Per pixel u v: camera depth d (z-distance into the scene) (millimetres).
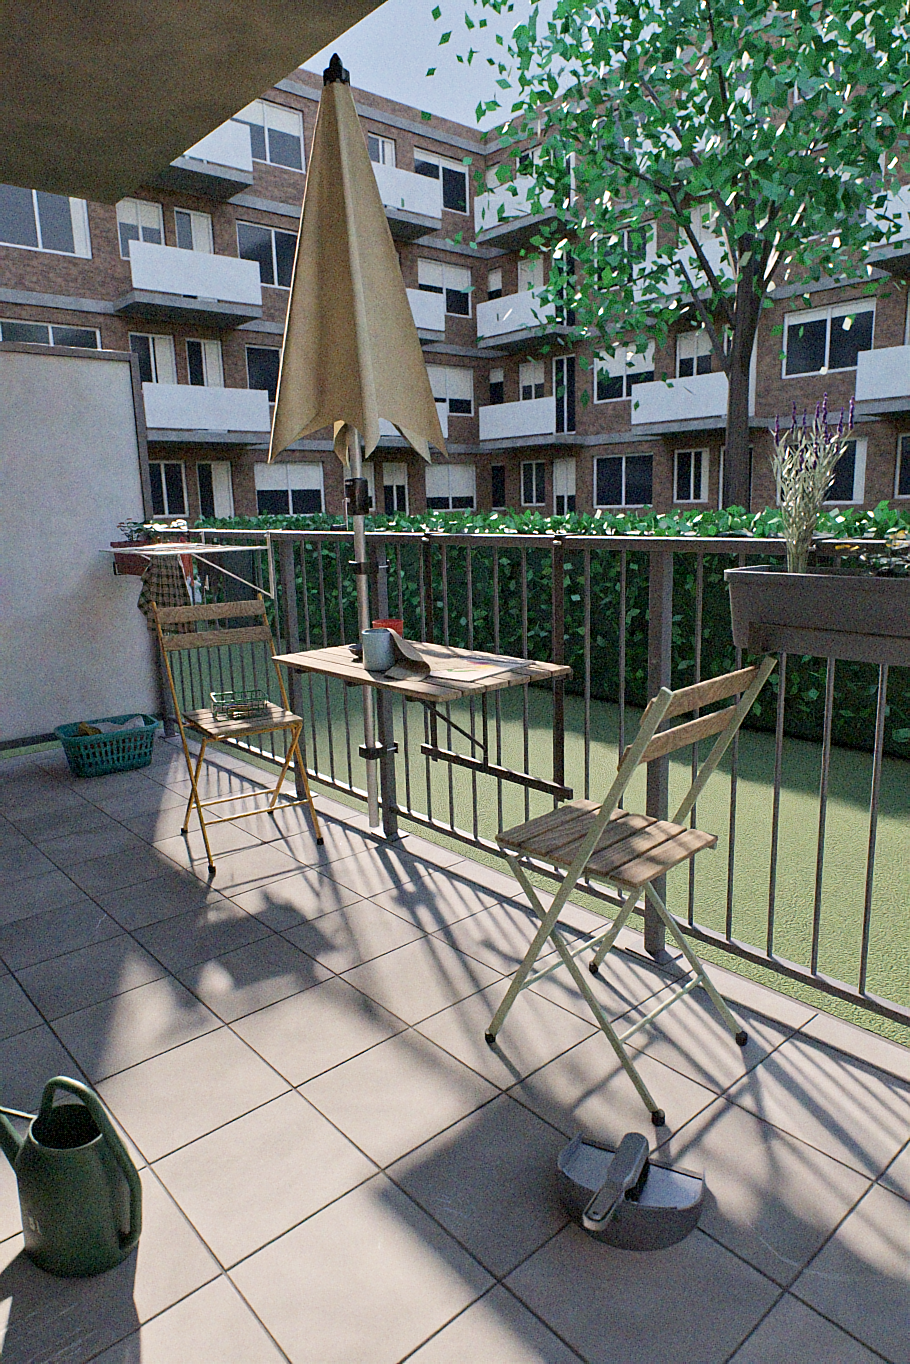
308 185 2544
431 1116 1656
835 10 10103
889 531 3627
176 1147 1594
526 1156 1548
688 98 8668
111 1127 1309
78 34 2660
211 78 2955
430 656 2368
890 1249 1338
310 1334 1227
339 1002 2043
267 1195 1477
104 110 3169
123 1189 1344
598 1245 1360
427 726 2815
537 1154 1552
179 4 2516
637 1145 1464
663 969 2147
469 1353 1193
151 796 3547
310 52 2803
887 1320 1224
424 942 2310
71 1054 1876
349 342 2557
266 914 2494
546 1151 1559
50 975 2198
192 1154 1575
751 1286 1282
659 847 1742
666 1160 1530
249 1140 1606
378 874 2742
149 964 2237
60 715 4161
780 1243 1354
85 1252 1316
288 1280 1314
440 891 2610
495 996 2050
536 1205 1440
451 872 2743
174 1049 1883
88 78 2932
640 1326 1225
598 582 4872
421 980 2127
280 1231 1403
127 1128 1646
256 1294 1292
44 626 4061
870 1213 1406
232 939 2355
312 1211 1441
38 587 4022
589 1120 1633
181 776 3801
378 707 2976
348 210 2503
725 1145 1561
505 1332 1222
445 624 2662
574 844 1769
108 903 2592
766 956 1975
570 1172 1505
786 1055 1806
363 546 2816
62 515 4050
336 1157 1558
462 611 5788
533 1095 1706
